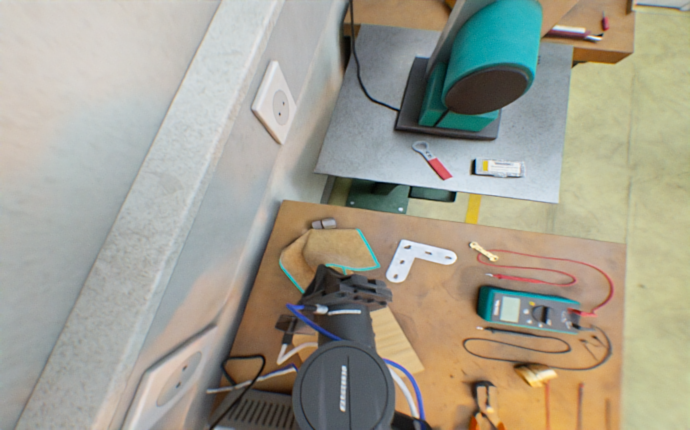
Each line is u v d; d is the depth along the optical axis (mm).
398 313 416
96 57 128
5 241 113
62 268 139
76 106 125
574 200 1367
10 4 96
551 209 1357
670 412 1148
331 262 342
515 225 1339
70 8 113
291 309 190
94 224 150
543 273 428
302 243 428
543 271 429
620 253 435
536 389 391
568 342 405
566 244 439
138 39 146
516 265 431
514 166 404
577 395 388
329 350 132
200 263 195
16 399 135
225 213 212
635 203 1361
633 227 1333
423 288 424
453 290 423
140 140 165
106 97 138
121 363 144
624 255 434
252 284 475
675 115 1474
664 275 1279
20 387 135
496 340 406
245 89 191
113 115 144
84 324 148
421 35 477
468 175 415
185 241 170
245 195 240
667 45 1581
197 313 212
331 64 612
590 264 431
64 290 143
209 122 176
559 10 276
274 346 406
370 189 1376
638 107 1487
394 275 429
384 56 467
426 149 419
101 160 144
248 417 332
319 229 434
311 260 365
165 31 161
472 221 1345
